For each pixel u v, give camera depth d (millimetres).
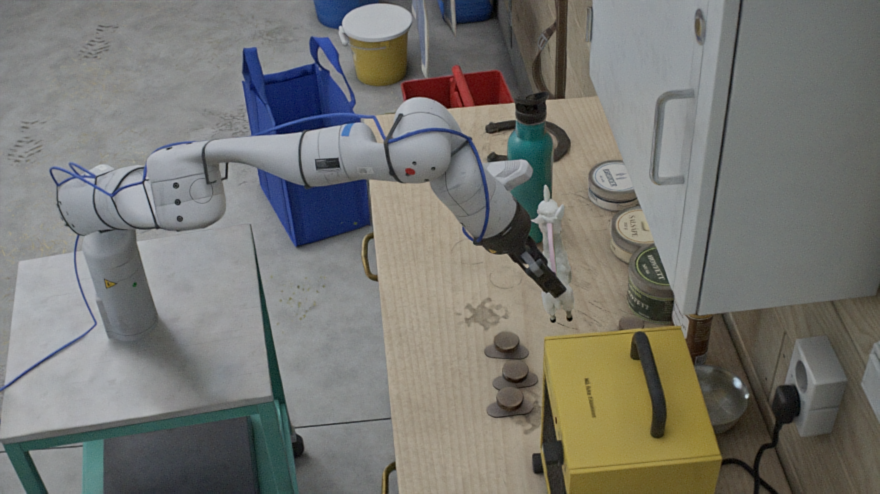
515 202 1446
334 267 3104
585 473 1197
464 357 1653
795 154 995
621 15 1245
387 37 3634
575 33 2650
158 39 4121
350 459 2593
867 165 1011
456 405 1583
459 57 3910
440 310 1730
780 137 980
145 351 1907
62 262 2096
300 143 1351
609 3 1298
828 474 1308
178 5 4318
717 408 1550
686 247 1078
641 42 1169
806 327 1348
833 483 1293
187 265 2073
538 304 1730
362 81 3807
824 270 1097
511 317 1712
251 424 2388
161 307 1989
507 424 1552
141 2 4359
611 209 1889
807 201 1034
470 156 1381
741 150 986
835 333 1256
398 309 1736
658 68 1112
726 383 1548
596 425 1244
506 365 1601
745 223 1044
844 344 1232
